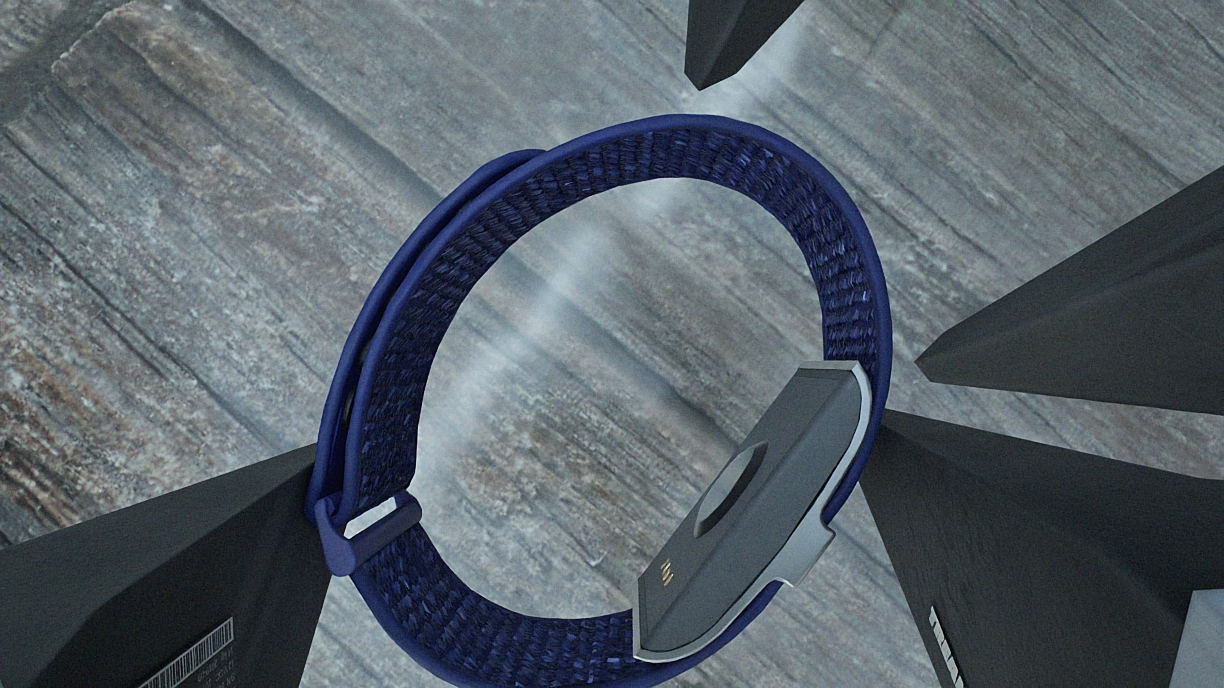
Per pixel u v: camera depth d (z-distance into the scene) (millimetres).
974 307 260
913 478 84
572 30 267
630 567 252
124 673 54
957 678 76
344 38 265
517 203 95
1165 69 268
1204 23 269
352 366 87
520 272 259
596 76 265
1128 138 266
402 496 111
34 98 262
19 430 253
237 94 263
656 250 261
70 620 50
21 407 254
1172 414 258
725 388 257
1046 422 257
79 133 262
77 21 265
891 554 92
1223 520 55
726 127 87
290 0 266
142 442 253
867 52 267
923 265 261
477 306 258
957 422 257
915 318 260
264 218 260
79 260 258
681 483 254
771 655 250
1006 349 63
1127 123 266
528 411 256
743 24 68
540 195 98
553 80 265
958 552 74
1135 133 266
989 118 266
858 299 92
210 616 65
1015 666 64
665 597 89
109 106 263
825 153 264
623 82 265
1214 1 270
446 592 103
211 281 258
